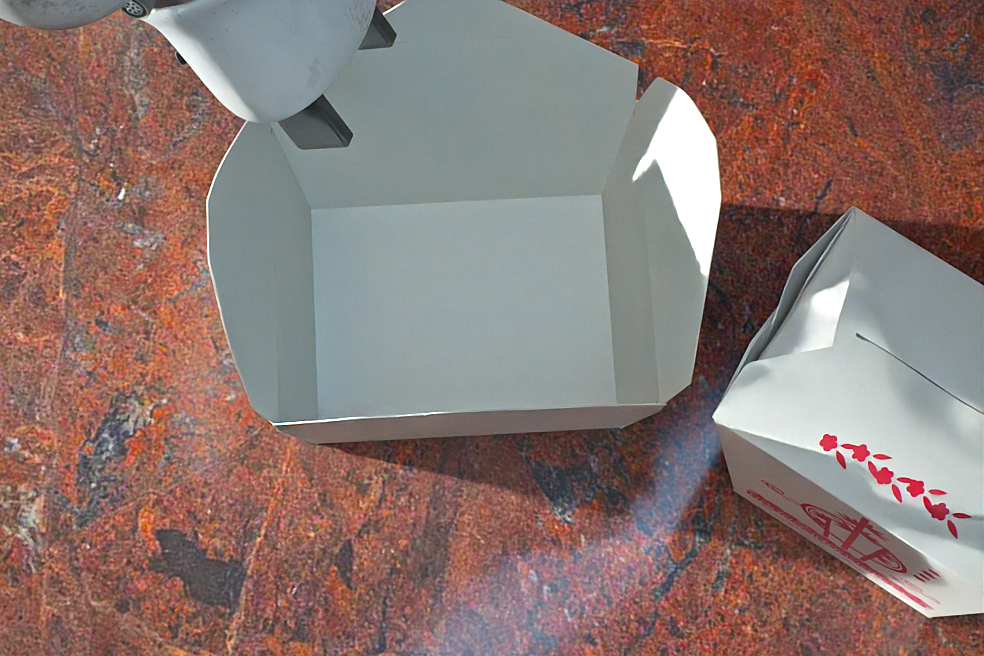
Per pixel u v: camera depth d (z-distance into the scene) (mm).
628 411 805
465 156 860
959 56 907
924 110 901
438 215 888
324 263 883
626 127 848
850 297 758
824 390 751
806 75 905
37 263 883
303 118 723
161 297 880
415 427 821
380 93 819
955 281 768
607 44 909
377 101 823
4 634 844
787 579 850
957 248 885
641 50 908
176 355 873
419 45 795
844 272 767
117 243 886
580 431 865
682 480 860
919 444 746
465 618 846
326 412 866
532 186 882
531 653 842
